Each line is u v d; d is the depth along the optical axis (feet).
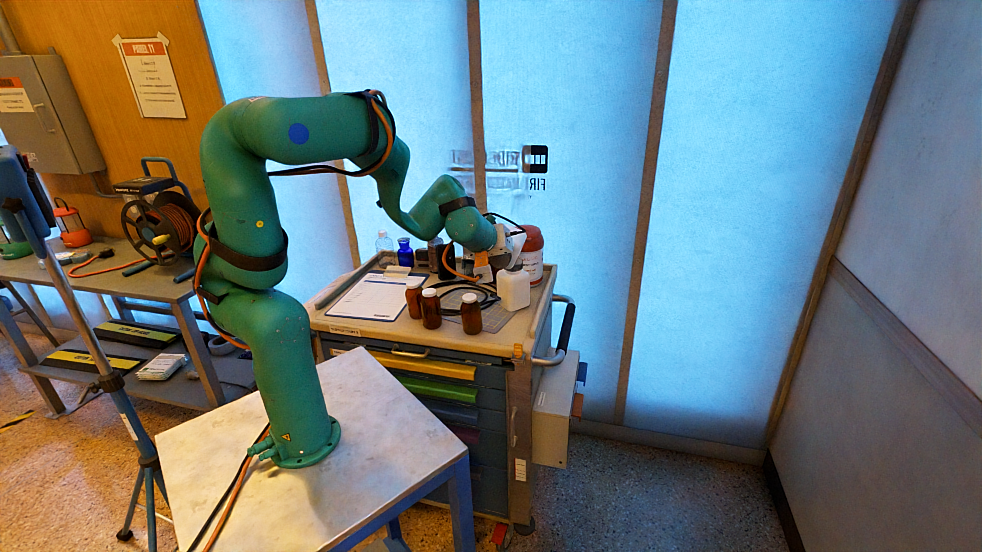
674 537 5.126
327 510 2.292
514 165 5.137
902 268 3.516
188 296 5.270
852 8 3.759
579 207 5.143
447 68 4.874
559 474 5.948
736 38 4.064
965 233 2.923
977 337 2.755
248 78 5.590
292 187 6.124
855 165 4.225
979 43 2.953
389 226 5.963
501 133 5.018
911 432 3.241
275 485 2.438
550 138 4.899
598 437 6.499
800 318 4.993
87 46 5.671
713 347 5.435
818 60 3.971
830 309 4.563
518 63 4.658
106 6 5.348
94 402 7.552
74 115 6.044
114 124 6.102
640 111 4.535
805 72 4.033
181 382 6.419
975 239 2.839
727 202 4.685
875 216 3.941
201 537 2.182
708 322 5.315
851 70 3.936
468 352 3.926
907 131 3.610
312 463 2.551
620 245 5.200
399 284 4.841
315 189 6.032
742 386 5.552
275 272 2.152
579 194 5.078
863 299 3.972
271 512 2.292
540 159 5.027
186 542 2.162
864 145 4.138
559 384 4.627
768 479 5.700
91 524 5.516
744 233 4.771
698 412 5.891
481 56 4.724
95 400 7.598
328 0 4.908
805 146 4.277
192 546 2.124
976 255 2.820
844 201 4.377
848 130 4.129
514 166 5.142
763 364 5.350
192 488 2.439
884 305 3.691
